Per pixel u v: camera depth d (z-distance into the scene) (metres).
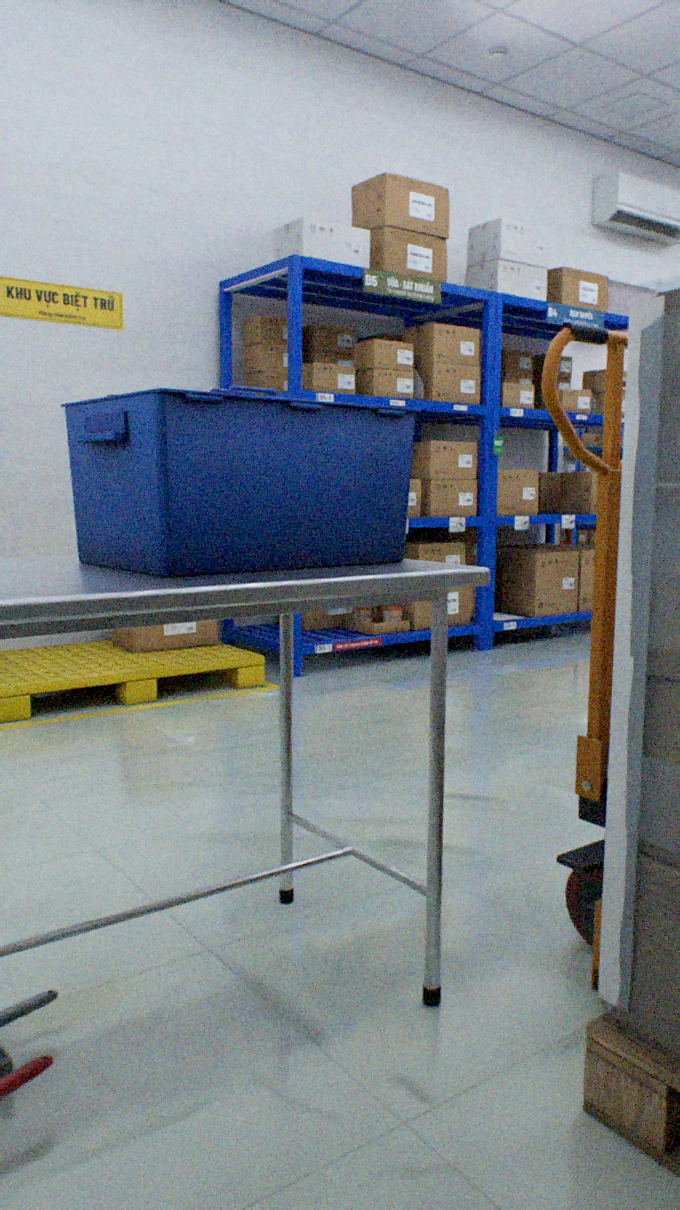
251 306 4.808
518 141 5.820
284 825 1.958
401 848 2.287
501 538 6.108
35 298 4.145
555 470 6.208
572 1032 1.520
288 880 1.974
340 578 1.321
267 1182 1.189
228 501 1.342
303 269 4.127
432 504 4.749
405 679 4.284
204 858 2.217
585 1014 1.573
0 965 1.718
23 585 1.185
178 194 4.502
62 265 4.204
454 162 5.525
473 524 4.904
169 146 4.449
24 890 2.035
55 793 2.673
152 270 4.464
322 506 1.454
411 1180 1.194
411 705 3.777
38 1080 1.388
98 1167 1.213
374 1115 1.316
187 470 1.291
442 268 4.755
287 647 1.909
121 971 1.700
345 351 4.895
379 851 2.267
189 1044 1.480
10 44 3.973
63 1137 1.268
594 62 5.141
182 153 4.492
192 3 4.442
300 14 4.641
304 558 1.447
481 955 1.768
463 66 5.203
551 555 5.344
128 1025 1.531
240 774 2.861
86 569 1.412
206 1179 1.193
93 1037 1.497
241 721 3.501
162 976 1.684
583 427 5.961
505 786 2.766
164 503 1.279
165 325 4.534
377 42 4.929
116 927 1.869
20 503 4.205
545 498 5.840
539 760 3.031
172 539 1.292
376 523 1.533
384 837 2.358
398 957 1.758
